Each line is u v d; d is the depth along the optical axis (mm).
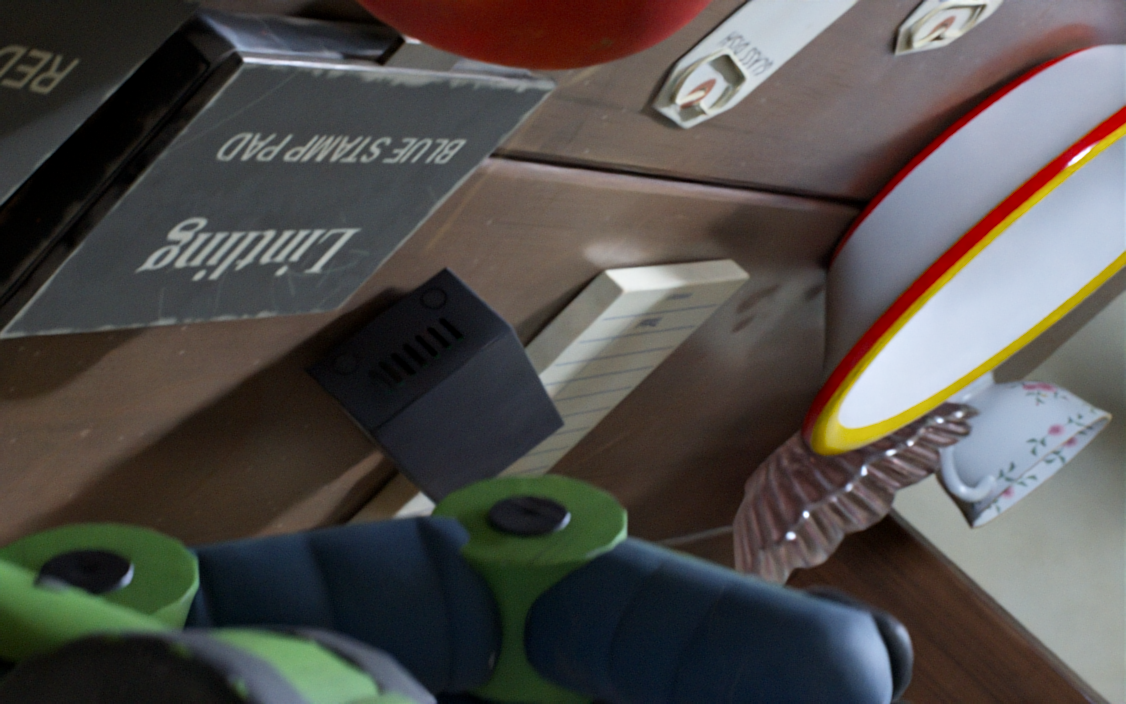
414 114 480
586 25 367
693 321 776
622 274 710
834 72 695
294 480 681
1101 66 805
